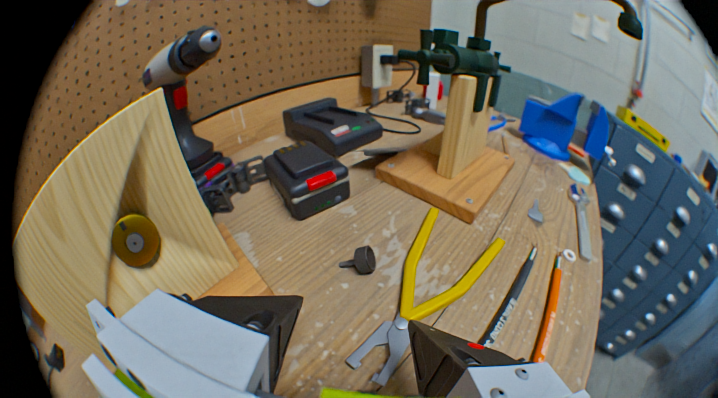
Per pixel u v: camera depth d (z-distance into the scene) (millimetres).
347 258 217
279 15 290
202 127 314
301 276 200
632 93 451
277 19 293
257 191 295
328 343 157
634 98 449
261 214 260
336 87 508
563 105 347
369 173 327
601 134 315
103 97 112
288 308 89
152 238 101
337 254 220
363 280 200
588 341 143
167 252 117
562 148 411
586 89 631
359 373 142
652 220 433
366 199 282
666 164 319
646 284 512
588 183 345
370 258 210
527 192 310
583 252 214
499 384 56
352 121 378
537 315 171
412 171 297
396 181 294
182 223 122
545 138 429
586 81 609
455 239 237
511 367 65
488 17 720
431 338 95
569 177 362
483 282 199
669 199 348
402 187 293
